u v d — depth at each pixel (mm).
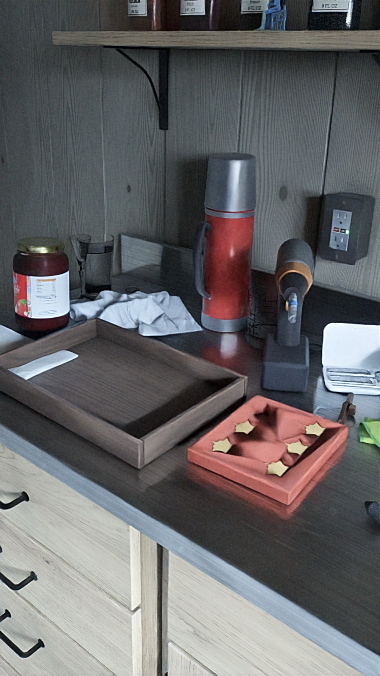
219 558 653
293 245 979
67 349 1080
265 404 906
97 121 1409
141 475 775
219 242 1107
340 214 1038
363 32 782
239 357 1087
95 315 1196
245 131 1170
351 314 1120
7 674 1221
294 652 652
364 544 674
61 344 1070
